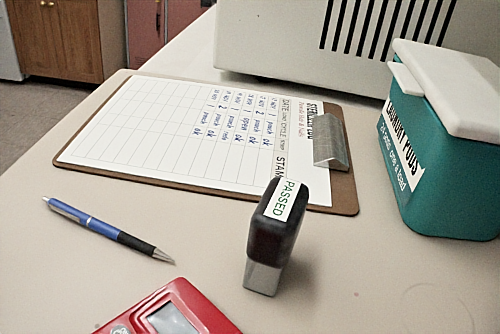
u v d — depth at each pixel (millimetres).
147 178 348
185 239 299
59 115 2077
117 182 343
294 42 509
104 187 336
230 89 513
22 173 336
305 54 516
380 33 478
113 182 343
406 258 305
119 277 260
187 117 440
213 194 343
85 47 2083
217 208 332
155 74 543
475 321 257
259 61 535
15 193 313
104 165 352
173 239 297
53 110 2115
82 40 2058
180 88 500
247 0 484
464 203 295
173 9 2147
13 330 213
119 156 366
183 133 412
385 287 279
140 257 278
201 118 442
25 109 2094
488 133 244
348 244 313
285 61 528
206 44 697
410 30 468
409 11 453
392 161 375
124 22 2298
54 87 2352
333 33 491
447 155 272
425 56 354
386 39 481
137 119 426
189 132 415
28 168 343
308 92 570
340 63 515
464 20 444
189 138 405
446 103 265
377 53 496
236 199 343
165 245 291
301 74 536
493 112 264
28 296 235
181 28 2214
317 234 319
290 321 248
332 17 478
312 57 517
